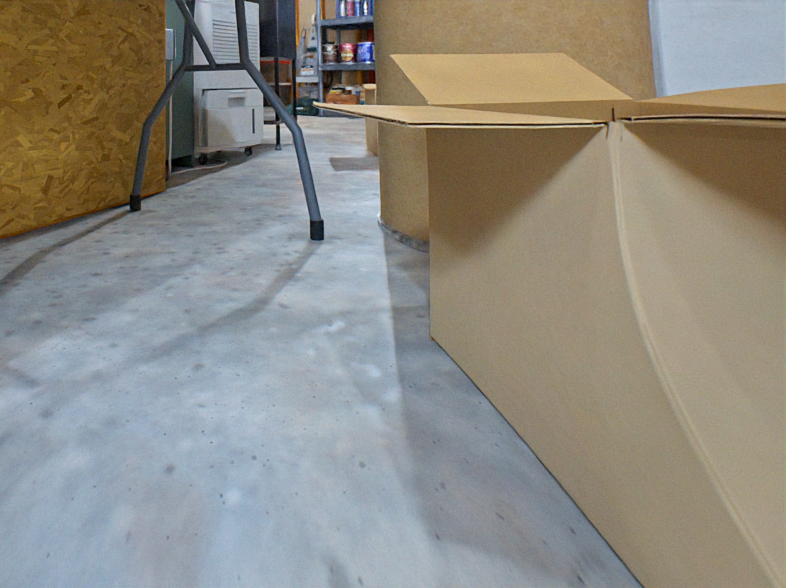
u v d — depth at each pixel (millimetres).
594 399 369
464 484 409
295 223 1169
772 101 571
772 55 1421
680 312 328
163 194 1493
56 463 423
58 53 1203
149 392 516
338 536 365
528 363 426
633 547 380
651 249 330
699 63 1466
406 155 1016
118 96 1368
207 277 848
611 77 851
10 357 582
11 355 586
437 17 959
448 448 436
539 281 409
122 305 738
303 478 401
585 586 380
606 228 341
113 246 1017
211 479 401
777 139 340
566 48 851
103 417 474
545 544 390
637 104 648
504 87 680
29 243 1034
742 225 334
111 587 348
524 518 399
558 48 853
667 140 337
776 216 336
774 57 1419
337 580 347
